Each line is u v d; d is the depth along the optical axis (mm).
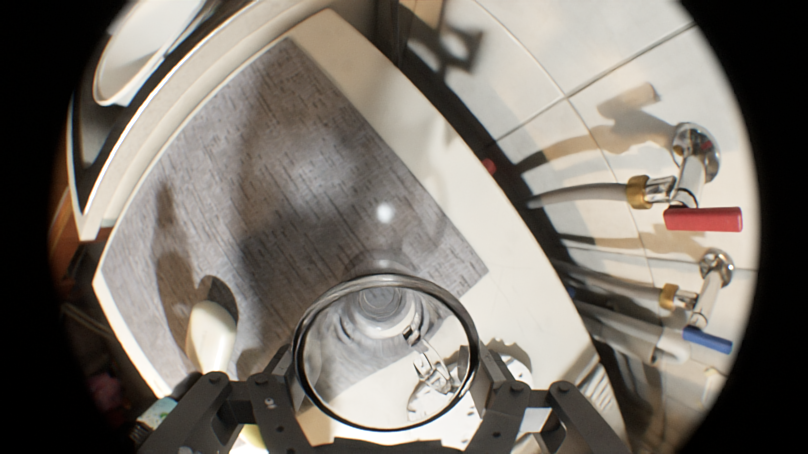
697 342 91
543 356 265
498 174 422
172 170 212
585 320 357
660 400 267
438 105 419
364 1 275
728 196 76
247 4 167
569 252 376
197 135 215
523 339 261
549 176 306
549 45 165
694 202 81
